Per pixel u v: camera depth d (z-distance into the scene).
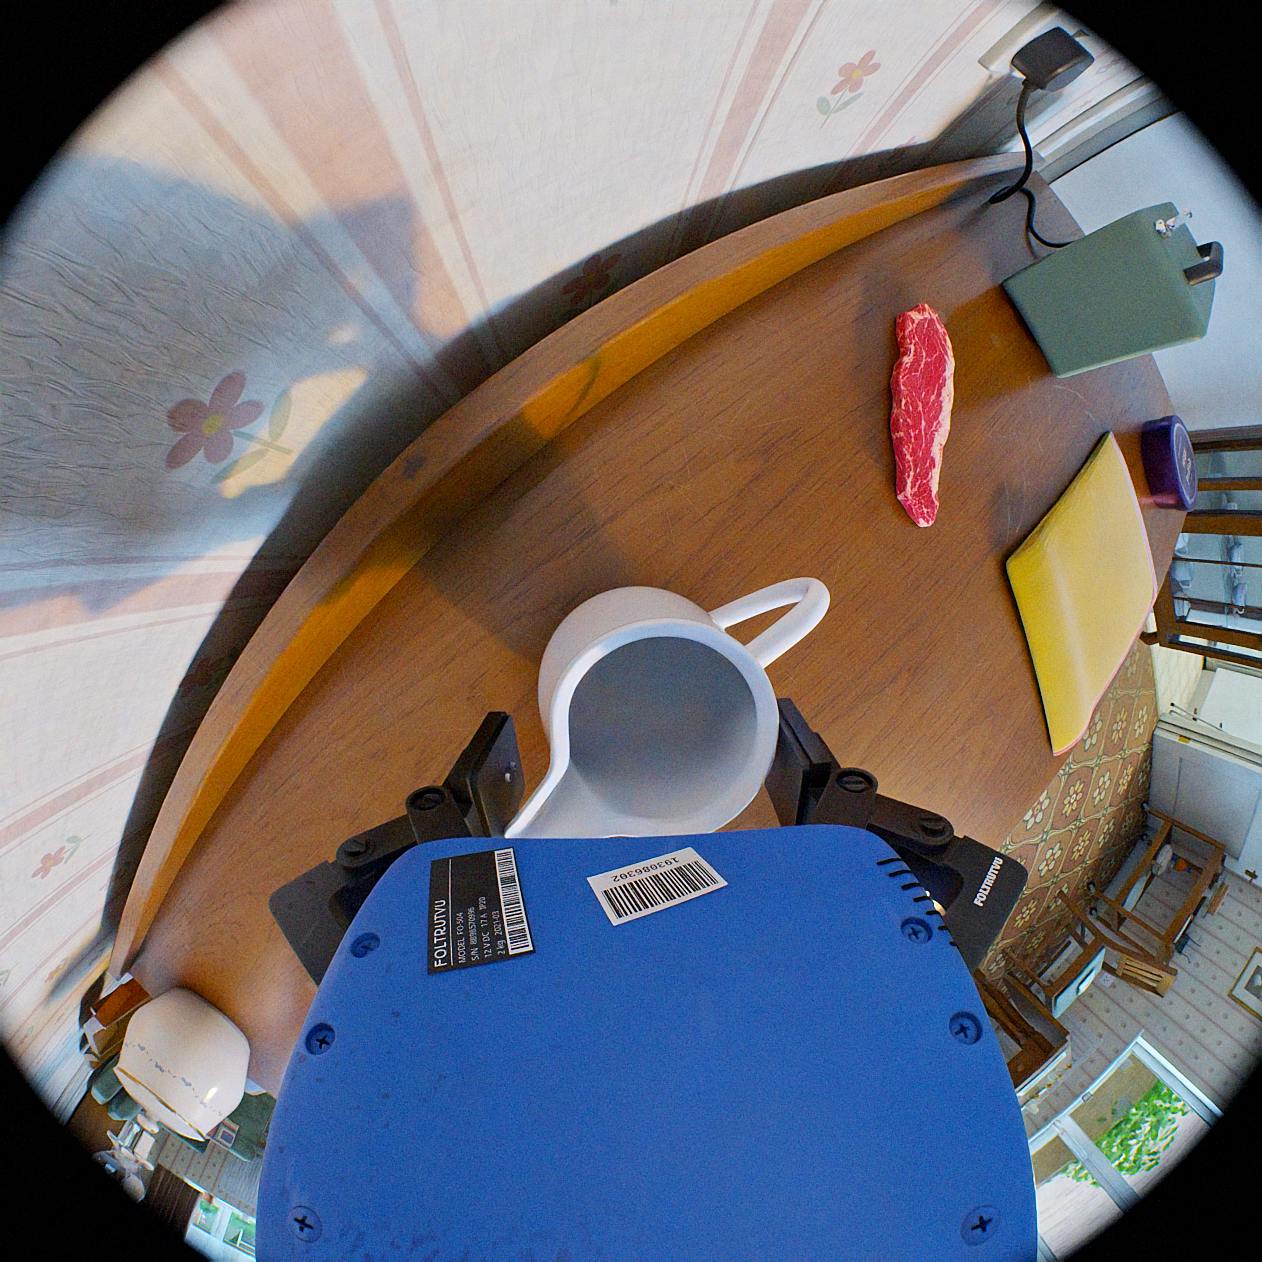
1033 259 0.213
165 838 0.158
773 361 0.208
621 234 0.142
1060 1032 0.767
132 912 0.164
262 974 0.225
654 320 0.149
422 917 0.059
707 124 0.093
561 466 0.205
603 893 0.065
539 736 0.222
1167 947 0.867
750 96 0.083
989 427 0.227
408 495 0.140
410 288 0.098
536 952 0.053
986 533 0.236
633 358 0.175
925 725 0.249
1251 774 0.756
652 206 0.133
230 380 0.073
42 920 0.074
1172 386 0.598
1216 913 0.806
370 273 0.082
